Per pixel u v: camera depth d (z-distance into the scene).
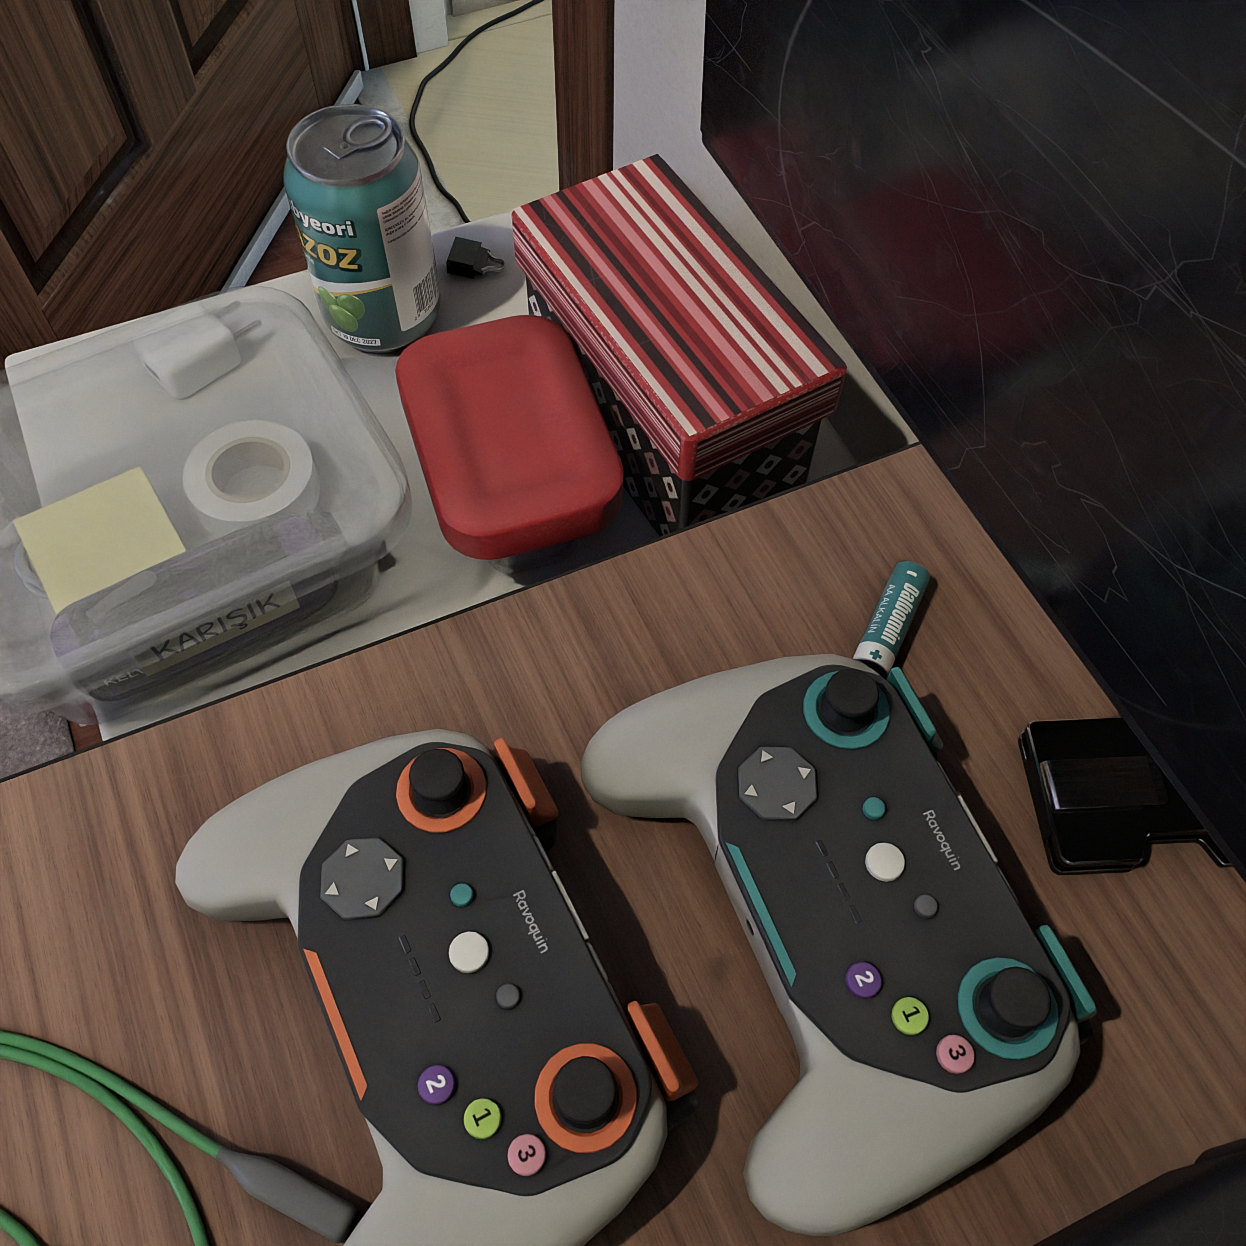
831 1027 0.348
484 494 0.524
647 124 0.777
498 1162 0.329
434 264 0.630
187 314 0.633
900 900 0.367
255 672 0.552
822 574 0.476
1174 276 0.289
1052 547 0.382
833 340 0.644
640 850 0.417
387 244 0.584
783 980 0.355
